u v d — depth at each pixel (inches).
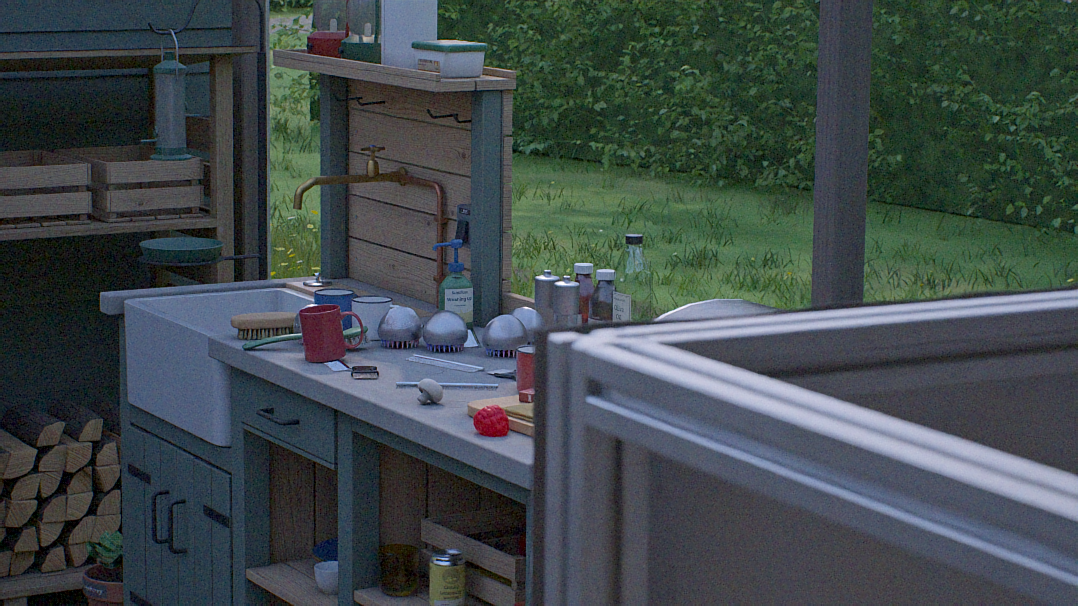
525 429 169.41
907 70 657.97
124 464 227.81
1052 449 59.11
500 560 180.38
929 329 54.14
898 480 41.16
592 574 51.03
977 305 55.95
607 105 779.35
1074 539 37.37
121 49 241.17
